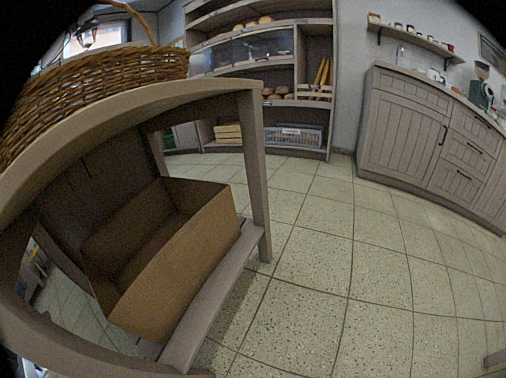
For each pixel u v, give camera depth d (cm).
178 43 86.9
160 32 66.4
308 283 59.9
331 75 93.3
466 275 51.8
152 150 43.7
